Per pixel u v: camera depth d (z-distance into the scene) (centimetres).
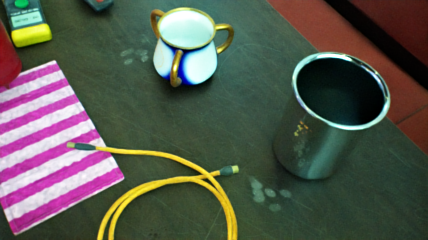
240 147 70.3
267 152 70.2
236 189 65.7
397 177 69.3
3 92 72.6
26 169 64.4
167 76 73.3
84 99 73.6
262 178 67.2
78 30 83.5
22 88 73.5
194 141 70.3
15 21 80.1
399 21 114.3
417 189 68.3
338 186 67.4
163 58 71.7
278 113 75.2
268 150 70.4
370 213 65.1
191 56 69.7
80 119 70.5
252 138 71.6
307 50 85.4
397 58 127.5
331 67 62.0
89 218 61.0
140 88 76.1
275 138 68.1
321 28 131.7
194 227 61.5
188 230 61.2
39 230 59.4
